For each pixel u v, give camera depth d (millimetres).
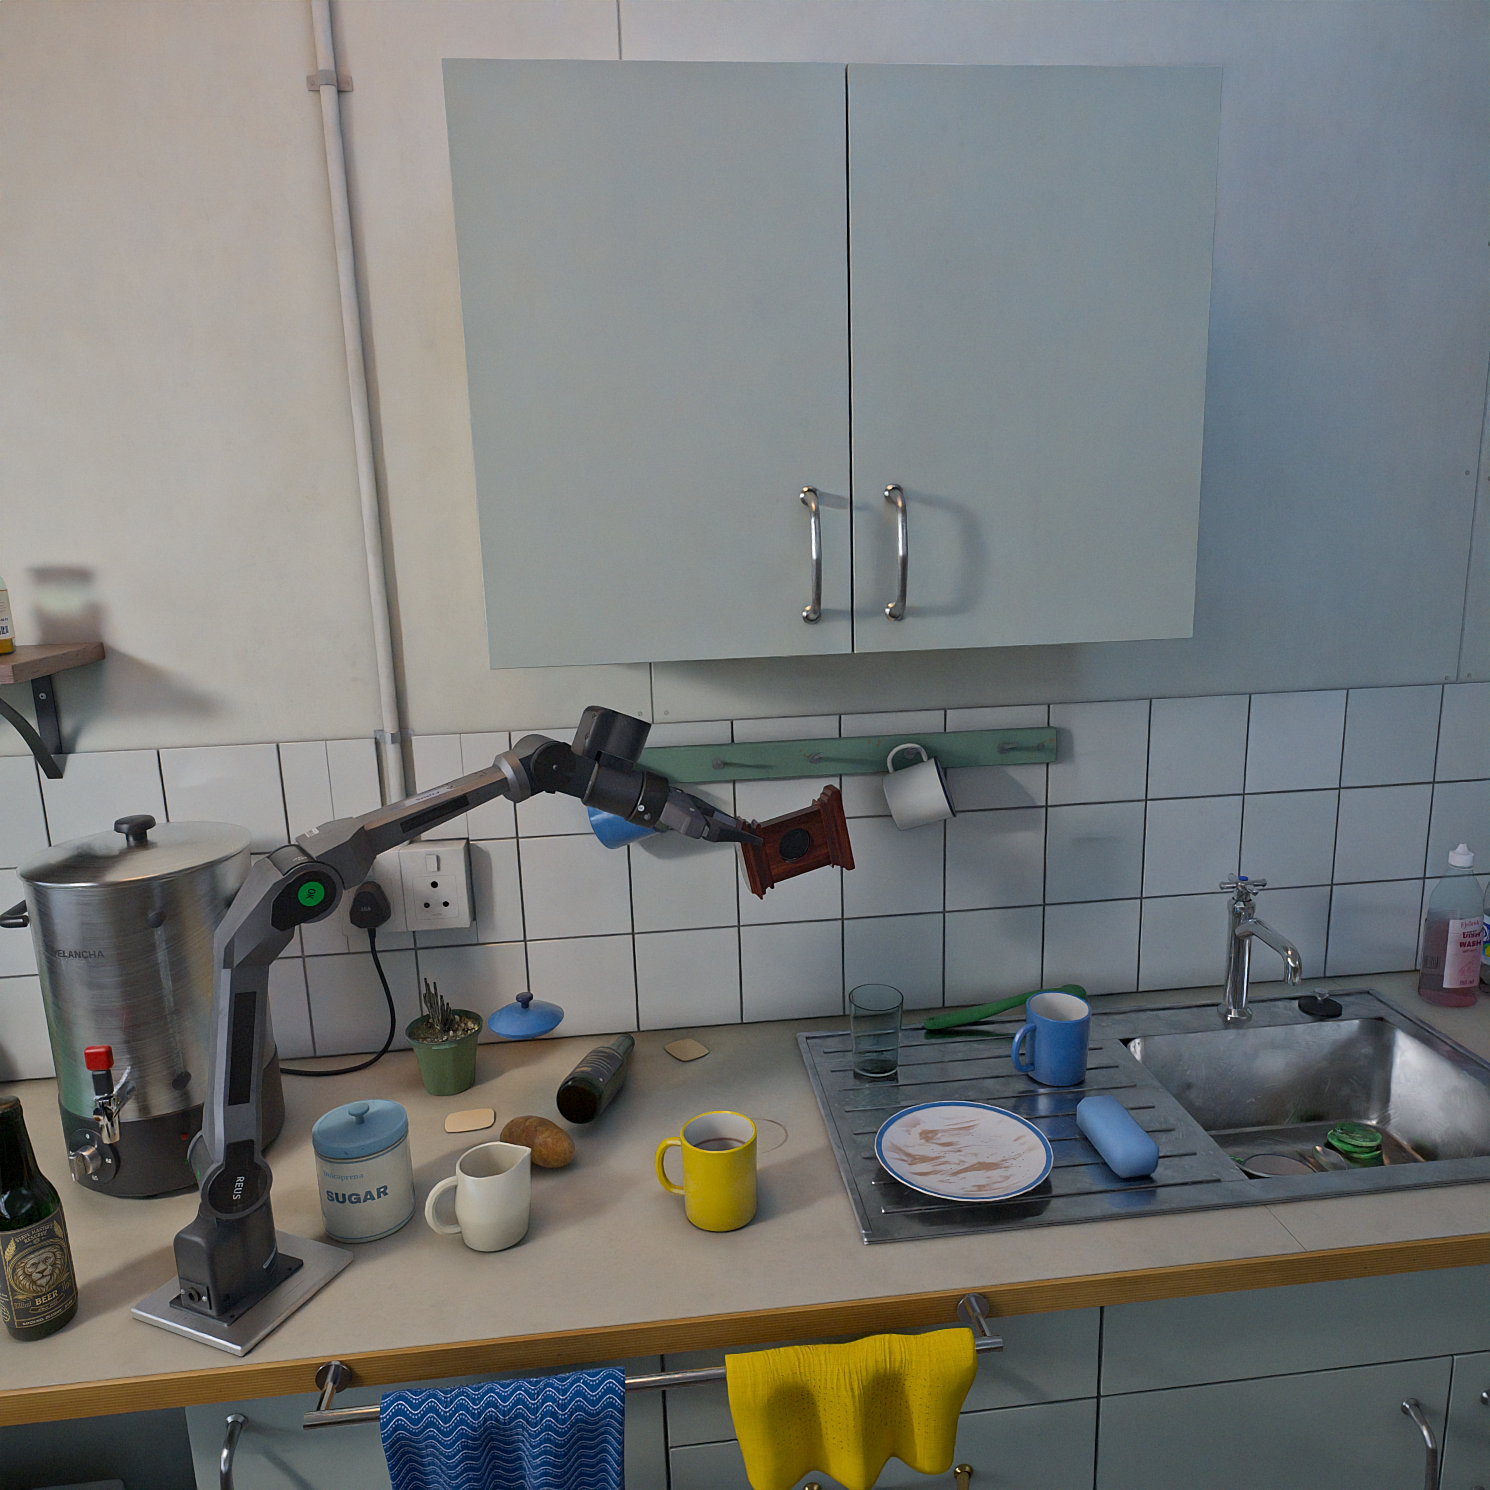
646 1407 1096
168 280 1352
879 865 1600
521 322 1124
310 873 1031
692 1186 1158
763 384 1163
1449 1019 1577
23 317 1343
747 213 1127
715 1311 1046
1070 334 1188
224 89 1318
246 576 1432
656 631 1202
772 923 1605
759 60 1377
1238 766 1632
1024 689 1581
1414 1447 1216
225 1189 1031
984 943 1644
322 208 1356
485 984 1570
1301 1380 1180
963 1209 1181
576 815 1535
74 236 1332
